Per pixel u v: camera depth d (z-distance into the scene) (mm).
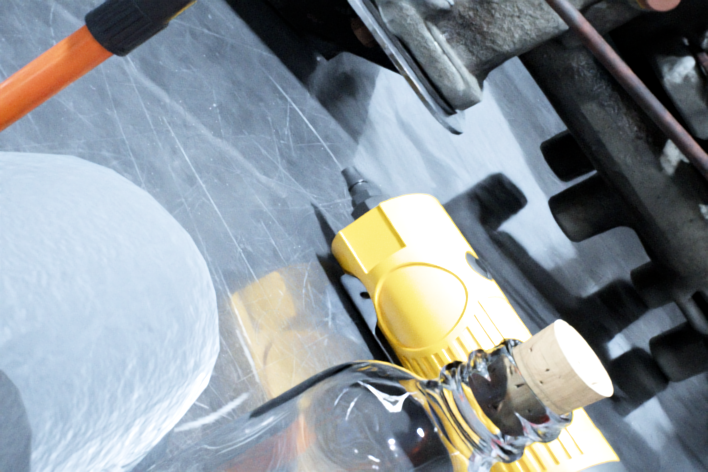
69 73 173
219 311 334
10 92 175
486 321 381
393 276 393
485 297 386
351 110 558
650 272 801
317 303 390
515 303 570
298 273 393
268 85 488
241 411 310
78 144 331
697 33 533
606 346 656
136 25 168
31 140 313
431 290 387
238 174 406
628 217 670
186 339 69
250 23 521
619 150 589
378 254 399
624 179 598
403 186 547
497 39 517
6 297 58
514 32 515
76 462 62
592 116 583
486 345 375
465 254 398
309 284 395
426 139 632
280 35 544
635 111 584
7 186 65
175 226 72
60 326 60
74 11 385
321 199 453
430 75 515
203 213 366
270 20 547
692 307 633
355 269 403
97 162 333
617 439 561
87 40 170
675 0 476
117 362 63
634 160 591
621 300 762
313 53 568
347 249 404
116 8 167
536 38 517
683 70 525
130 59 395
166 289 68
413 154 594
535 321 577
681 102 531
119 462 69
